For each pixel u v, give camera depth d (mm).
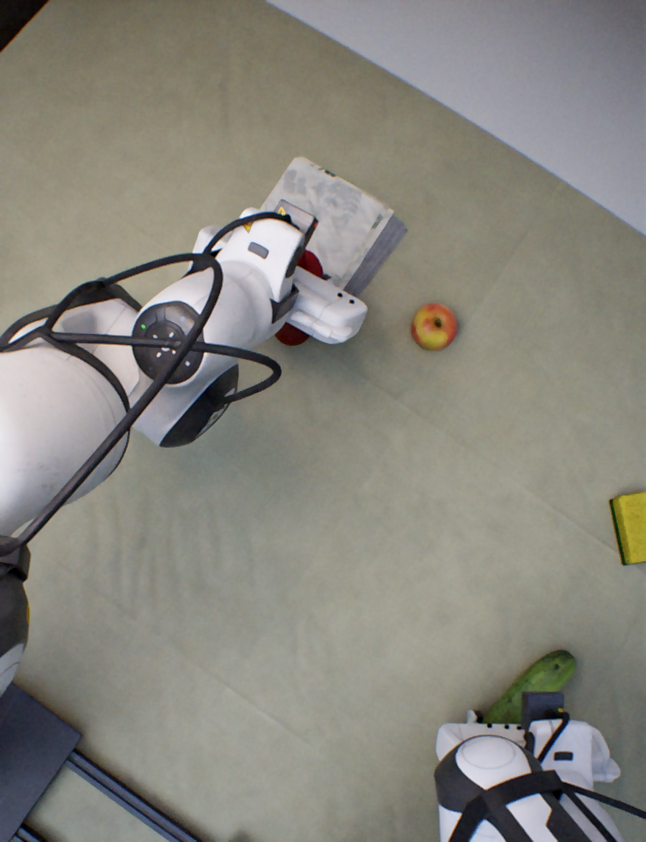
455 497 1049
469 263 1103
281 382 1072
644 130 952
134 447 1057
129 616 1021
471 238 1109
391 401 1069
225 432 1061
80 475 453
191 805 984
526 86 1015
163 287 1093
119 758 993
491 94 1067
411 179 1123
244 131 1133
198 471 1052
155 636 1018
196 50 1156
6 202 1113
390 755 996
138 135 1131
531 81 1002
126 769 991
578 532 1043
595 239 1111
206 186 1118
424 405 1069
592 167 1066
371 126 1137
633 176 1031
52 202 1113
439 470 1055
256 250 752
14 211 1111
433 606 1026
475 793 689
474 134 1137
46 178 1119
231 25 1164
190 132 1133
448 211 1115
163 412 736
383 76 1151
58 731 972
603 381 1077
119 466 1052
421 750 997
